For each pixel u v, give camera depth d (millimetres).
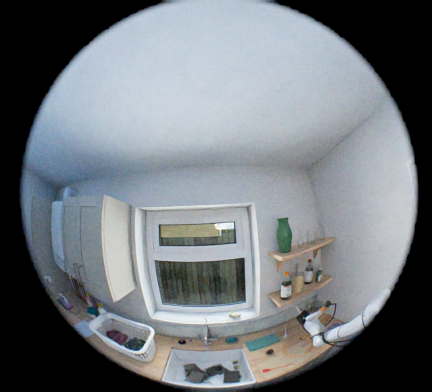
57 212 428
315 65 167
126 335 271
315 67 176
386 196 215
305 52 132
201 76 293
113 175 872
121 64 146
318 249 752
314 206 928
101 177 854
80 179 768
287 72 246
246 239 993
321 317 417
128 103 322
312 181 977
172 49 168
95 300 465
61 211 454
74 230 415
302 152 773
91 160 576
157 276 859
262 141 678
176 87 321
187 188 892
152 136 555
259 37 132
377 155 259
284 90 331
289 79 275
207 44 171
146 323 522
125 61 143
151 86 288
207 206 916
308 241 825
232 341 484
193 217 1015
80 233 428
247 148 748
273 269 766
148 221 971
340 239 608
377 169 280
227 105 432
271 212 886
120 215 661
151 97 336
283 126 541
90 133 366
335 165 674
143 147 624
